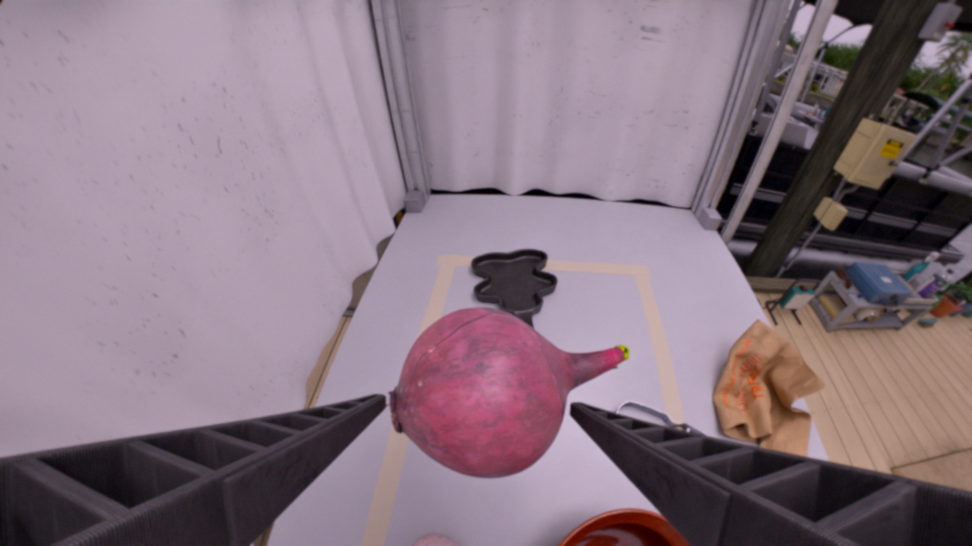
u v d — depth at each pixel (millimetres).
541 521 246
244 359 245
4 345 62
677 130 520
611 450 73
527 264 505
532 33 429
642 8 359
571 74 473
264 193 266
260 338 284
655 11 356
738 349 312
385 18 386
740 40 353
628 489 259
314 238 367
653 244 538
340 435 68
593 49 434
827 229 1635
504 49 459
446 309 452
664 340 389
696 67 418
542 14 409
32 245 75
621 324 415
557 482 274
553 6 397
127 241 128
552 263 511
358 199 483
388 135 538
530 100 526
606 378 358
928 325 931
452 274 503
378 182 512
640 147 551
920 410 667
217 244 222
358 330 428
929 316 992
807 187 1021
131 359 137
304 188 352
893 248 1519
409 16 428
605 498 256
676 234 559
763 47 315
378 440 313
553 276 465
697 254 514
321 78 332
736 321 398
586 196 1875
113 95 107
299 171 338
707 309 420
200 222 200
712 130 490
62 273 91
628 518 190
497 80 510
